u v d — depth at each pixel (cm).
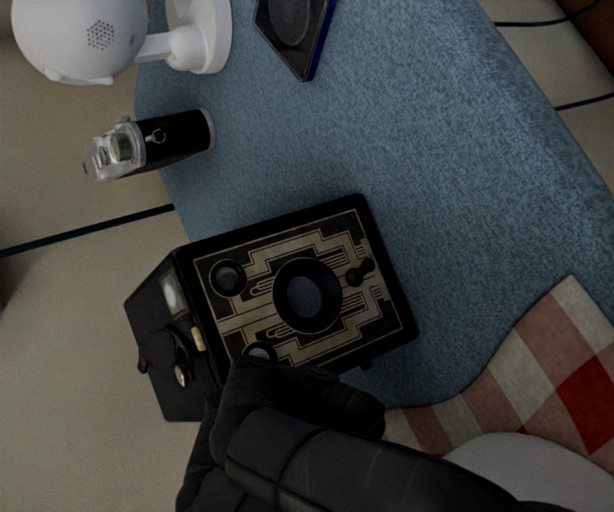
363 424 17.5
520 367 25.0
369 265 30.0
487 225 24.7
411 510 11.4
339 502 11.9
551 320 23.0
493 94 22.9
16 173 60.9
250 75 37.7
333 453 12.6
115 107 68.4
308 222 29.6
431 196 27.1
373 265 30.1
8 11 64.8
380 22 26.7
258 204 41.5
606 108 100.2
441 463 12.2
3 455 49.2
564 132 22.7
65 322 56.0
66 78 36.3
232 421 13.8
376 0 26.5
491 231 24.6
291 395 17.7
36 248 58.2
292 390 17.7
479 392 27.6
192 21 39.7
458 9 24.1
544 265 22.8
